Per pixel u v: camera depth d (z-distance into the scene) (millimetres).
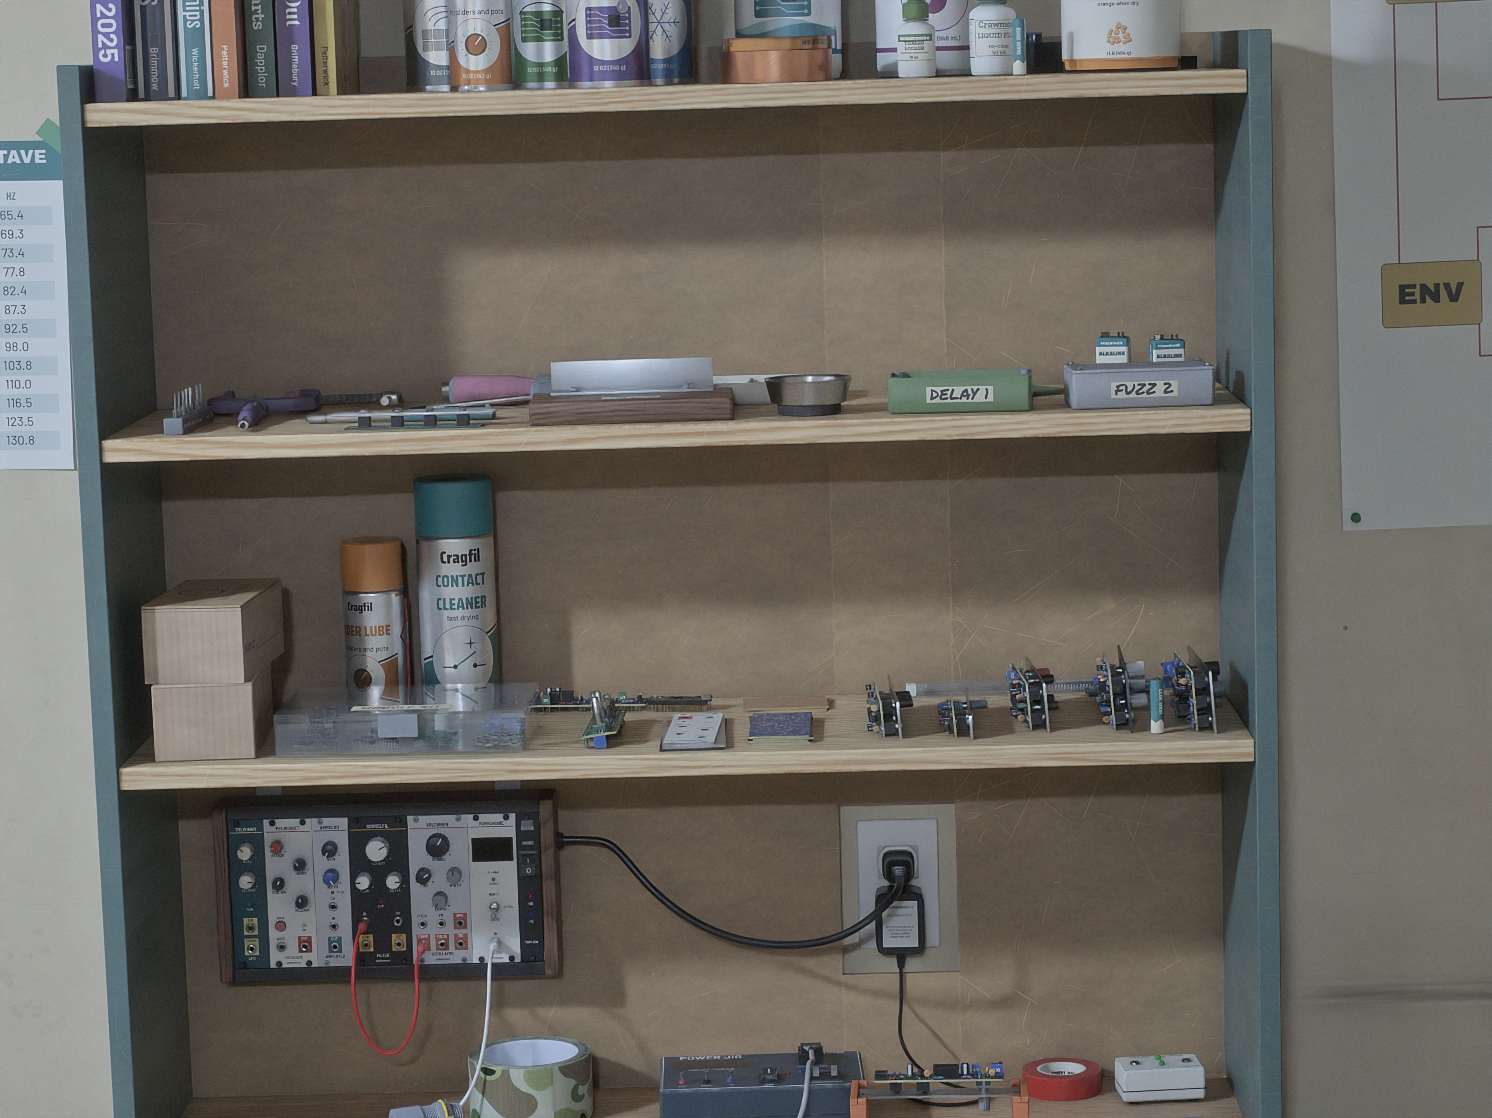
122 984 2901
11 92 3081
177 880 3130
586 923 3147
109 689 2869
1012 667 3014
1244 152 2827
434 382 3086
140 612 2994
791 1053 3099
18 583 3138
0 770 3161
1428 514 3105
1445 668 3124
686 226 3064
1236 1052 3056
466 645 3042
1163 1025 3150
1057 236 3059
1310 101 3060
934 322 3071
